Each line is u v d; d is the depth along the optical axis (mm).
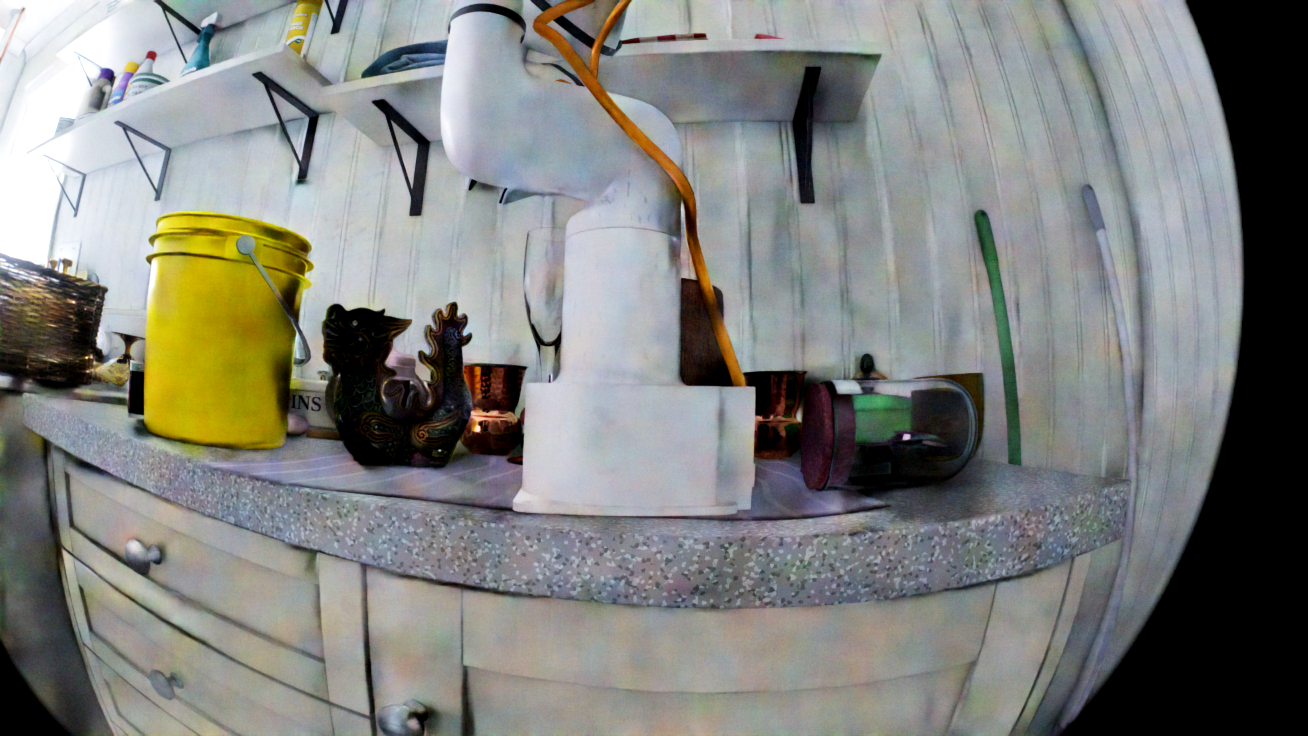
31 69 1920
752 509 320
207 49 1148
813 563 244
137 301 1217
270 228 475
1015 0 854
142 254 1246
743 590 250
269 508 319
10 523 425
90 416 419
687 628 286
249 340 452
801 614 272
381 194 1081
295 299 512
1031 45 830
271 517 317
